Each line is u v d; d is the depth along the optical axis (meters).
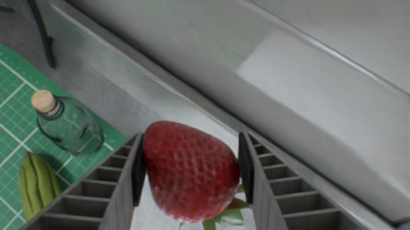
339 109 0.201
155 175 0.136
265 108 0.261
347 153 0.235
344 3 0.141
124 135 0.387
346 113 0.200
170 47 0.286
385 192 0.244
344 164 0.251
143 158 0.143
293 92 0.219
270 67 0.213
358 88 0.177
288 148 0.293
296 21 0.167
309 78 0.196
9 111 0.399
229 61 0.240
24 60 0.422
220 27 0.214
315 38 0.168
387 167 0.217
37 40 0.434
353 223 0.094
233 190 0.140
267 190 0.109
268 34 0.189
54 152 0.380
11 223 0.354
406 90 0.156
